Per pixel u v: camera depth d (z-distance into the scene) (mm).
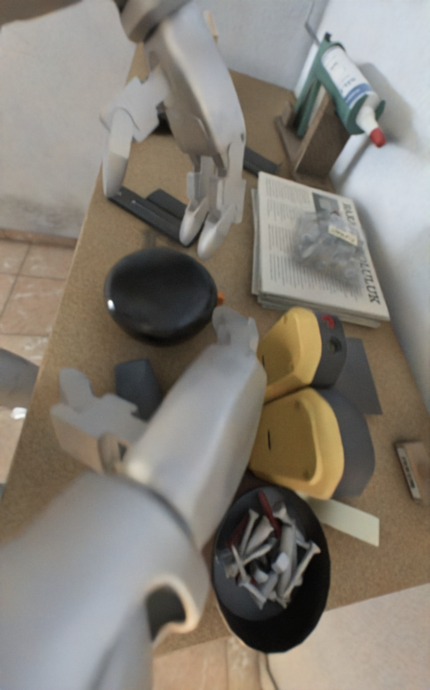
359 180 485
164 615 81
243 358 118
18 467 193
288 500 193
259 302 325
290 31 664
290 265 332
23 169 948
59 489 193
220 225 218
